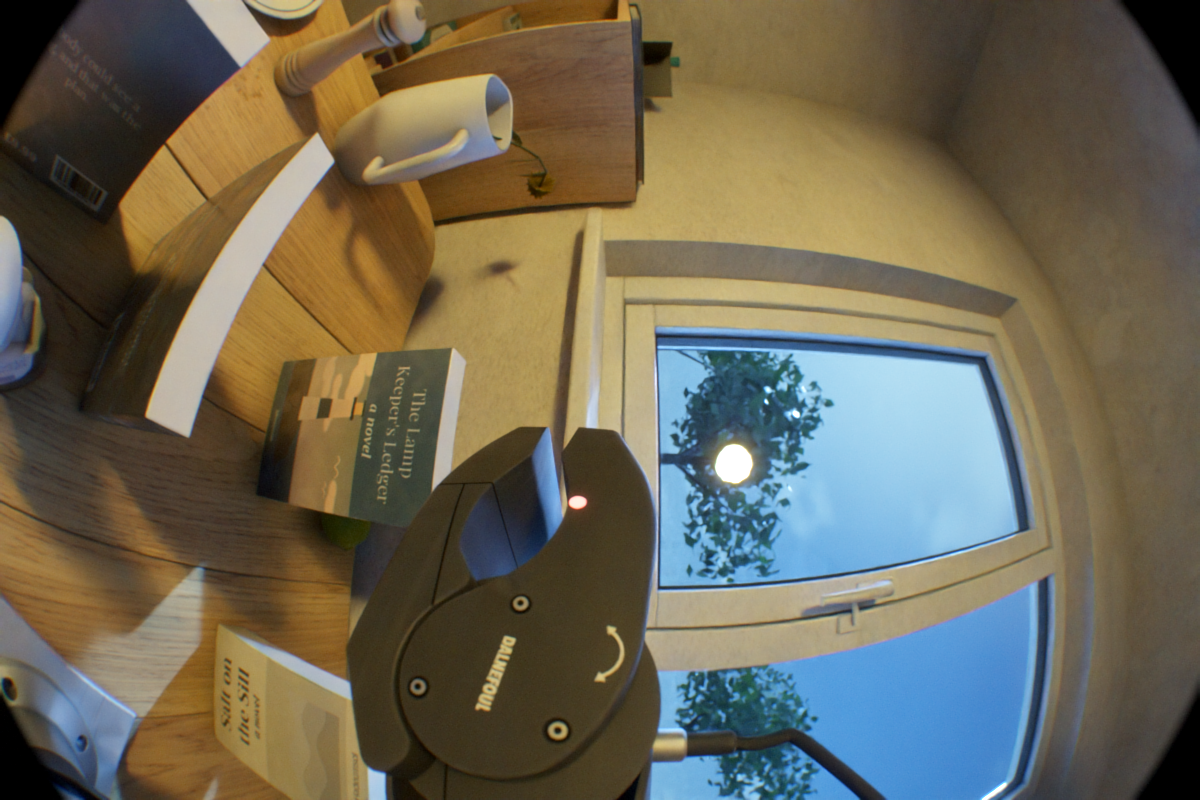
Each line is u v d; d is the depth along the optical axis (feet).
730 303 2.032
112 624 0.204
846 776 0.172
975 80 1.626
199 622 0.464
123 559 0.291
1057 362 1.347
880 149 2.408
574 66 1.210
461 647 0.204
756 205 1.967
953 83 1.875
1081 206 0.992
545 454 0.469
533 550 0.453
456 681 0.183
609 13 2.235
